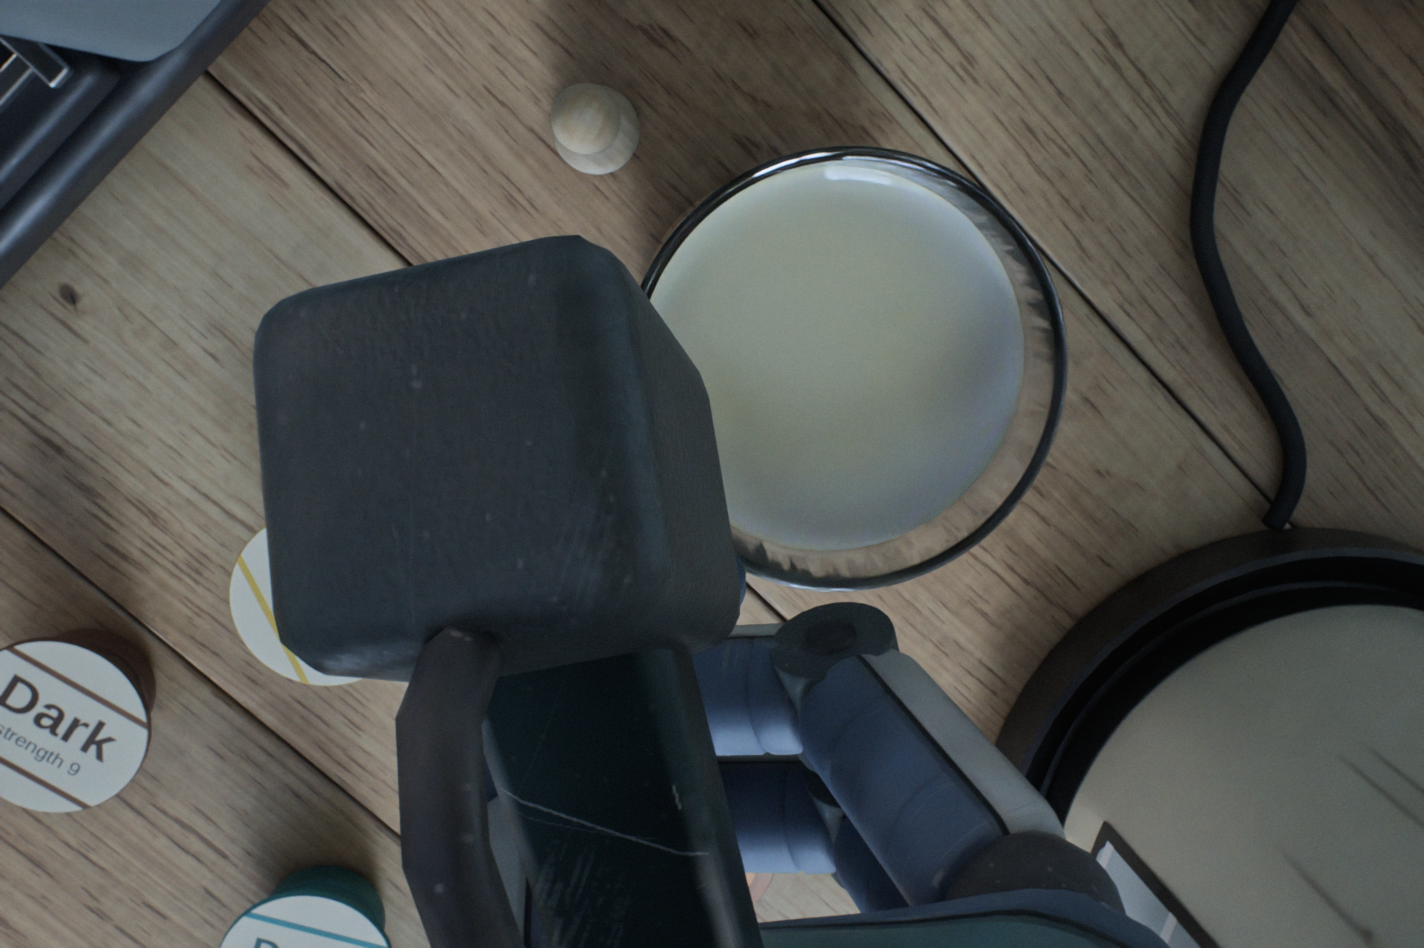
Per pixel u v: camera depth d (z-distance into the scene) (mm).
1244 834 293
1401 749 285
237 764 363
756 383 239
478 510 56
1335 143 354
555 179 338
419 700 52
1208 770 312
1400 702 299
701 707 77
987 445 244
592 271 58
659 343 64
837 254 236
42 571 347
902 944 102
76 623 351
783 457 243
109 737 328
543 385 56
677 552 58
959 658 376
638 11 331
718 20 333
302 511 57
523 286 58
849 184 233
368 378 58
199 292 336
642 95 336
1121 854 323
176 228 332
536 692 70
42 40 234
